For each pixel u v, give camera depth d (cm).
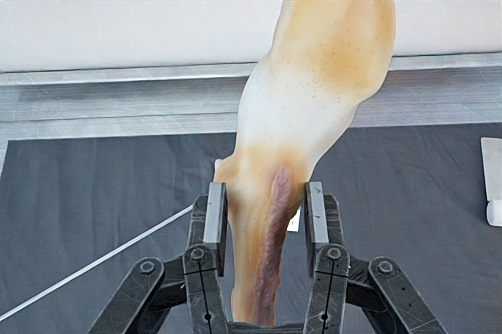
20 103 62.9
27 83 59.4
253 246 22.3
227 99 62.7
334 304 17.1
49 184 62.4
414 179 60.3
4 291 57.0
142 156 63.4
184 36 55.2
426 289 54.8
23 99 62.1
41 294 56.3
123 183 62.0
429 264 55.9
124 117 66.1
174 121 65.5
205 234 20.3
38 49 56.8
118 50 57.1
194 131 64.7
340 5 19.8
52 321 55.3
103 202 61.0
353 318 53.9
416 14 52.6
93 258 58.1
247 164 22.9
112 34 54.7
